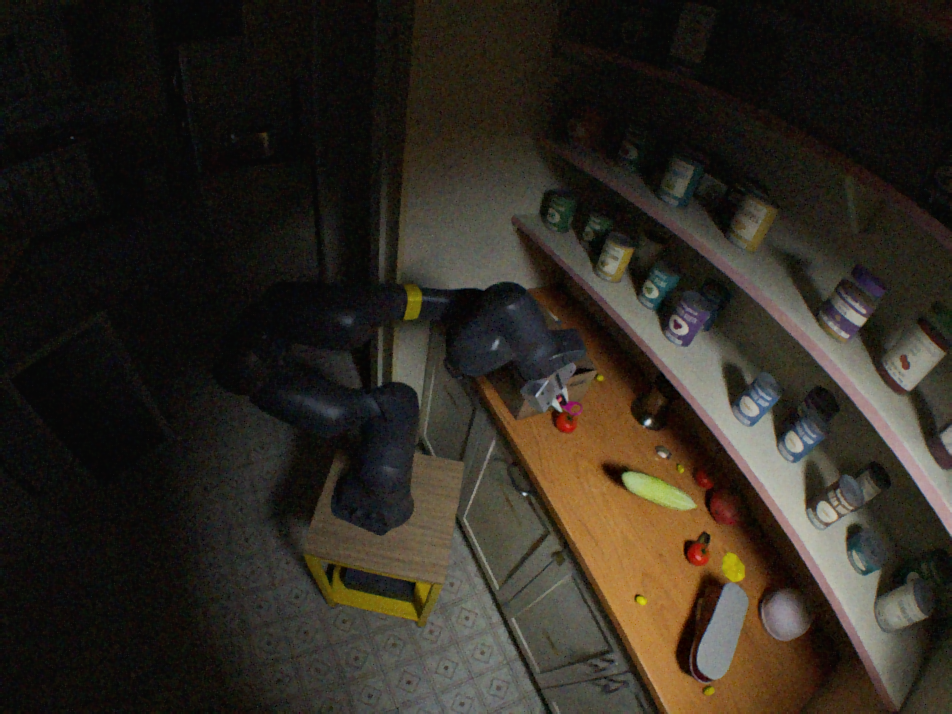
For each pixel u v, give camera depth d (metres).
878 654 0.448
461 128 0.948
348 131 1.810
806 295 0.620
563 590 1.050
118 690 1.205
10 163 2.463
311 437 2.039
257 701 1.290
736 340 0.935
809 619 0.676
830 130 0.528
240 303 2.640
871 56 0.374
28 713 1.039
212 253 3.019
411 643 1.495
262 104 2.165
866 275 0.450
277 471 1.903
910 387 0.447
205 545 1.639
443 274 1.320
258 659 1.388
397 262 1.219
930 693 0.343
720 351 0.905
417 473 1.210
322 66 1.509
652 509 0.971
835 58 0.441
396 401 0.861
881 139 0.439
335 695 1.344
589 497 0.979
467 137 0.973
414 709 1.340
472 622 1.566
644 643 0.763
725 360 0.885
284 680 1.354
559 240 1.142
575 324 1.400
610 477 1.020
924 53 0.230
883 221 0.501
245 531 1.704
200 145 2.207
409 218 1.115
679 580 0.855
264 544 1.679
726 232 0.708
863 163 0.494
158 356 2.285
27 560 1.430
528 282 1.487
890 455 0.595
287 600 1.546
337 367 2.346
